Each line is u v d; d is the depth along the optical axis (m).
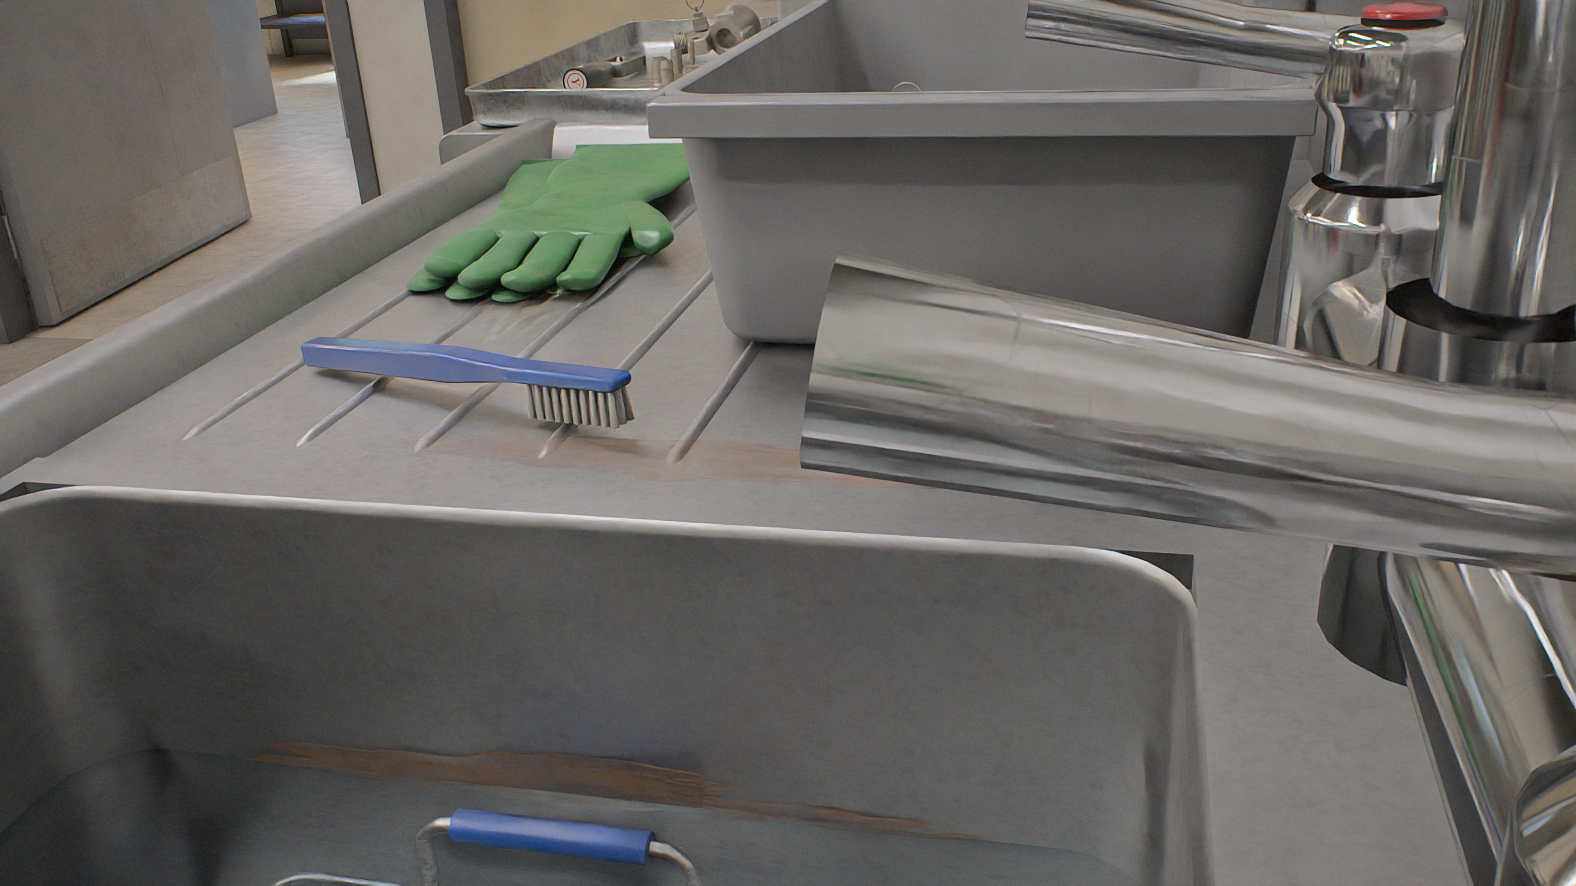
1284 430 0.091
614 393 0.520
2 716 0.499
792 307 0.587
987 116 0.511
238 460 0.521
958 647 0.442
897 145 0.541
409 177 3.105
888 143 0.541
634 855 0.464
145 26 4.035
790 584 0.447
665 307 0.665
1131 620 0.418
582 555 0.460
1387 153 0.270
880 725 0.461
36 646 0.510
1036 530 0.434
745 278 0.586
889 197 0.553
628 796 0.499
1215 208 0.526
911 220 0.556
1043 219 0.543
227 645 0.513
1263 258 0.543
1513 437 0.091
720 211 0.573
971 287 0.096
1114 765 0.442
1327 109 0.276
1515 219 0.178
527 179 0.896
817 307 0.585
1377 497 0.091
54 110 3.640
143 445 0.540
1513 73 0.172
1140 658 0.419
